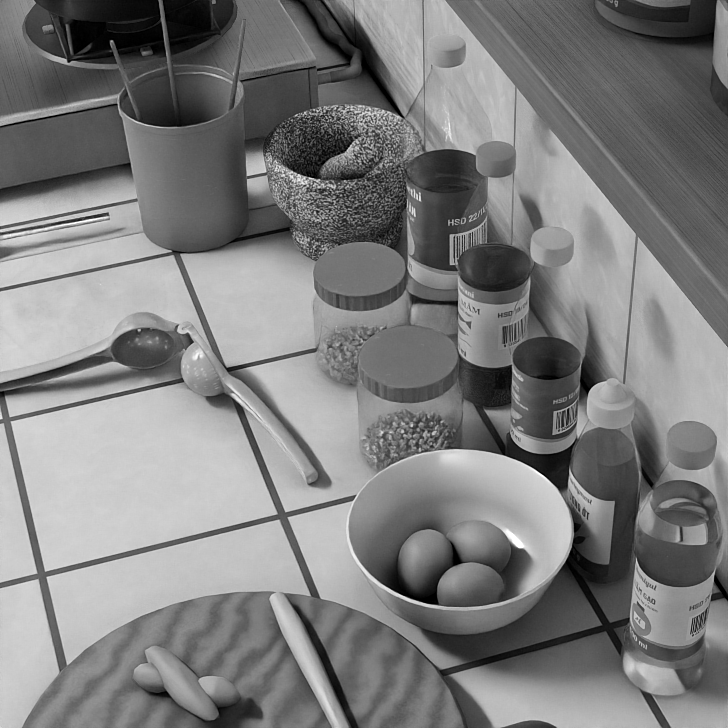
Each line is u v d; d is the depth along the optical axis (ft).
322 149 5.361
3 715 3.831
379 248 4.691
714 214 2.357
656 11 2.724
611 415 3.764
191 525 4.313
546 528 4.041
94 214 5.504
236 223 5.317
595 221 4.348
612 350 4.438
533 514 4.086
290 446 4.441
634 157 2.486
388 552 4.094
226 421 4.638
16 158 5.507
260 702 3.713
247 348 4.898
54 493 4.428
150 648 3.772
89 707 3.718
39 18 5.941
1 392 4.777
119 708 3.713
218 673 3.784
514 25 2.839
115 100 5.492
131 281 5.191
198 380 4.604
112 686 3.764
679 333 3.978
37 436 4.617
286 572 4.166
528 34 2.811
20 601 4.118
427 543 3.988
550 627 3.987
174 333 4.718
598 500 3.892
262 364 4.835
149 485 4.440
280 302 5.074
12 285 5.198
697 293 2.290
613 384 3.765
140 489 4.429
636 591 3.671
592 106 2.611
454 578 3.898
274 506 4.358
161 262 5.267
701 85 2.652
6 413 4.701
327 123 5.316
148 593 4.125
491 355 4.517
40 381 4.760
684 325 3.939
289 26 5.824
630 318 4.262
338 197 4.963
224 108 5.323
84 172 5.717
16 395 4.763
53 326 5.020
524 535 4.108
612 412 3.758
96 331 4.992
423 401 4.230
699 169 2.453
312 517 4.320
